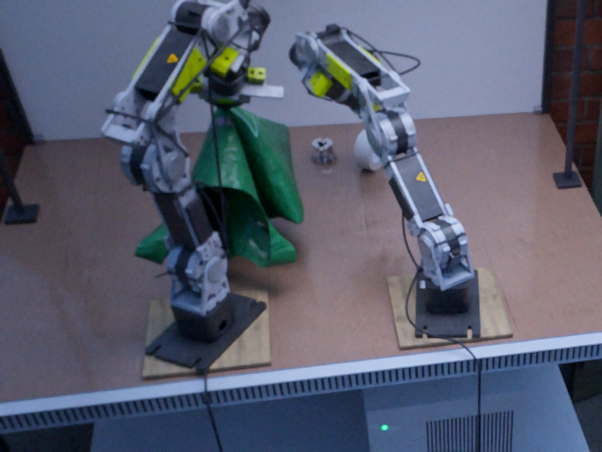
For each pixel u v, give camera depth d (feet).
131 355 5.529
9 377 5.339
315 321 5.853
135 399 5.278
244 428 8.004
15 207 6.436
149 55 4.694
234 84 5.225
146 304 5.886
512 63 7.759
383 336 5.781
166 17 6.870
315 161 7.256
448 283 5.708
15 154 7.541
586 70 8.234
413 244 6.535
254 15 4.968
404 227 6.100
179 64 4.646
